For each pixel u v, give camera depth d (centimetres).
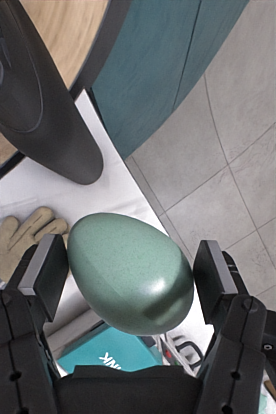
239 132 114.0
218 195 123.4
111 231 9.7
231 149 116.0
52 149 21.3
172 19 60.1
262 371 5.6
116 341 32.6
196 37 75.2
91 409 5.3
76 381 5.7
